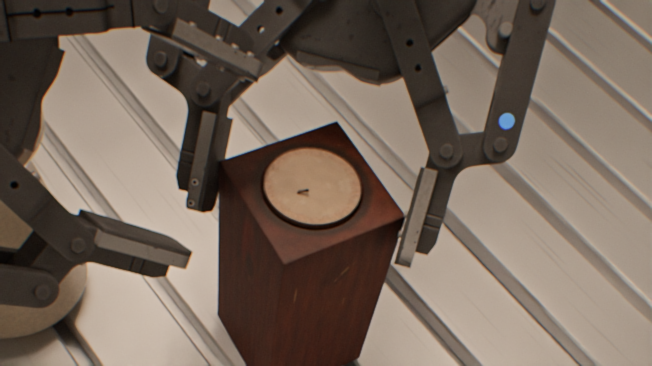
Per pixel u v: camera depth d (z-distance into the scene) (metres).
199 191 0.318
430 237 0.314
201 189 0.318
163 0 0.250
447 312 0.444
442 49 0.542
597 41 0.561
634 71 0.551
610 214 0.490
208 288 0.435
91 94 0.490
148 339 0.417
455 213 0.478
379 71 0.300
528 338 0.442
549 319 0.453
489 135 0.298
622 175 0.505
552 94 0.533
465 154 0.305
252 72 0.280
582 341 0.445
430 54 0.289
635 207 0.494
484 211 0.481
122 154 0.472
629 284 0.468
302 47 0.301
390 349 0.429
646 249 0.480
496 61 0.542
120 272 0.434
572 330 0.447
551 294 0.457
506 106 0.294
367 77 0.301
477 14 0.301
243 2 0.549
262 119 0.496
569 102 0.531
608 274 0.476
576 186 0.497
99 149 0.471
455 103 0.520
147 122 0.496
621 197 0.497
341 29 0.297
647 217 0.503
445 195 0.309
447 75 0.531
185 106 0.494
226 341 0.421
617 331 0.450
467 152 0.305
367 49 0.298
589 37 0.562
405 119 0.509
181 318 0.439
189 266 0.440
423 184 0.306
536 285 0.459
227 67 0.274
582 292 0.460
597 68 0.548
